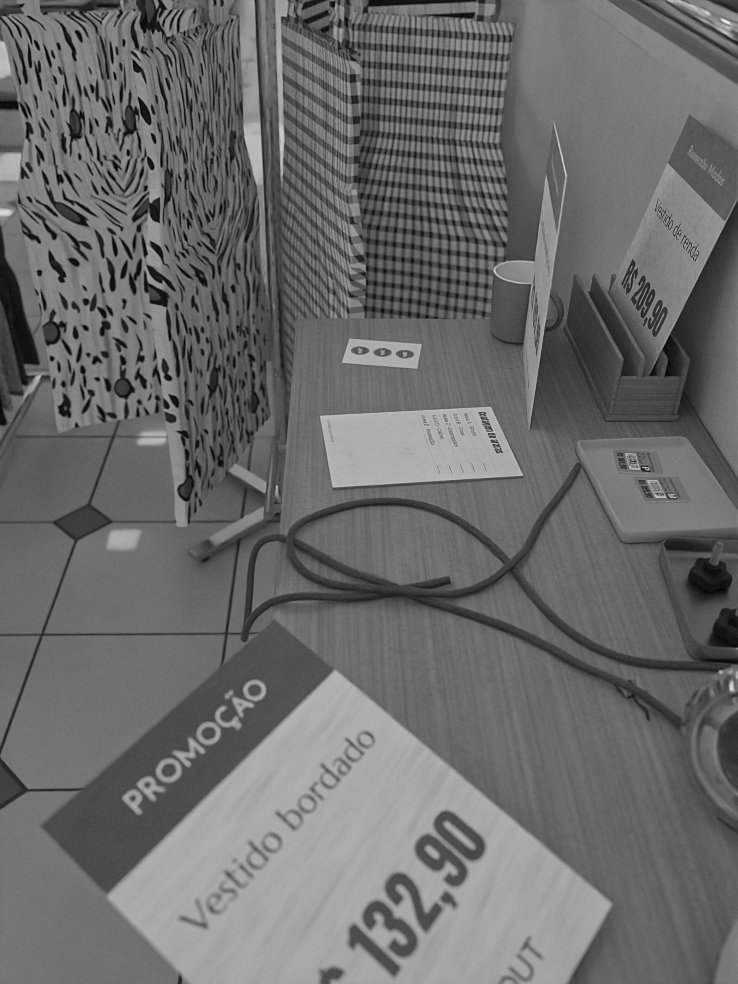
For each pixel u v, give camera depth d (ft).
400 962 1.788
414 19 5.294
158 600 6.875
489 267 5.969
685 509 3.158
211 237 5.394
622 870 2.070
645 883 2.046
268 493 3.598
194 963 1.712
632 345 3.581
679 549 2.957
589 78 5.284
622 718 2.424
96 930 4.828
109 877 1.776
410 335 4.219
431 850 1.941
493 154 5.578
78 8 11.797
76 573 7.105
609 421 3.637
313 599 2.732
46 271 5.908
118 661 6.371
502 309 4.079
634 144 4.491
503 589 2.826
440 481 3.270
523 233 7.146
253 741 2.012
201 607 6.821
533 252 6.786
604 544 3.012
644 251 3.824
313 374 3.905
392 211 5.966
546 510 3.115
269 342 7.227
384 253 6.145
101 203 5.800
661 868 2.076
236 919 1.775
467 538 3.025
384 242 6.101
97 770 5.638
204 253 5.356
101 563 7.205
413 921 1.842
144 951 4.743
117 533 7.511
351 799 1.975
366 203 5.989
